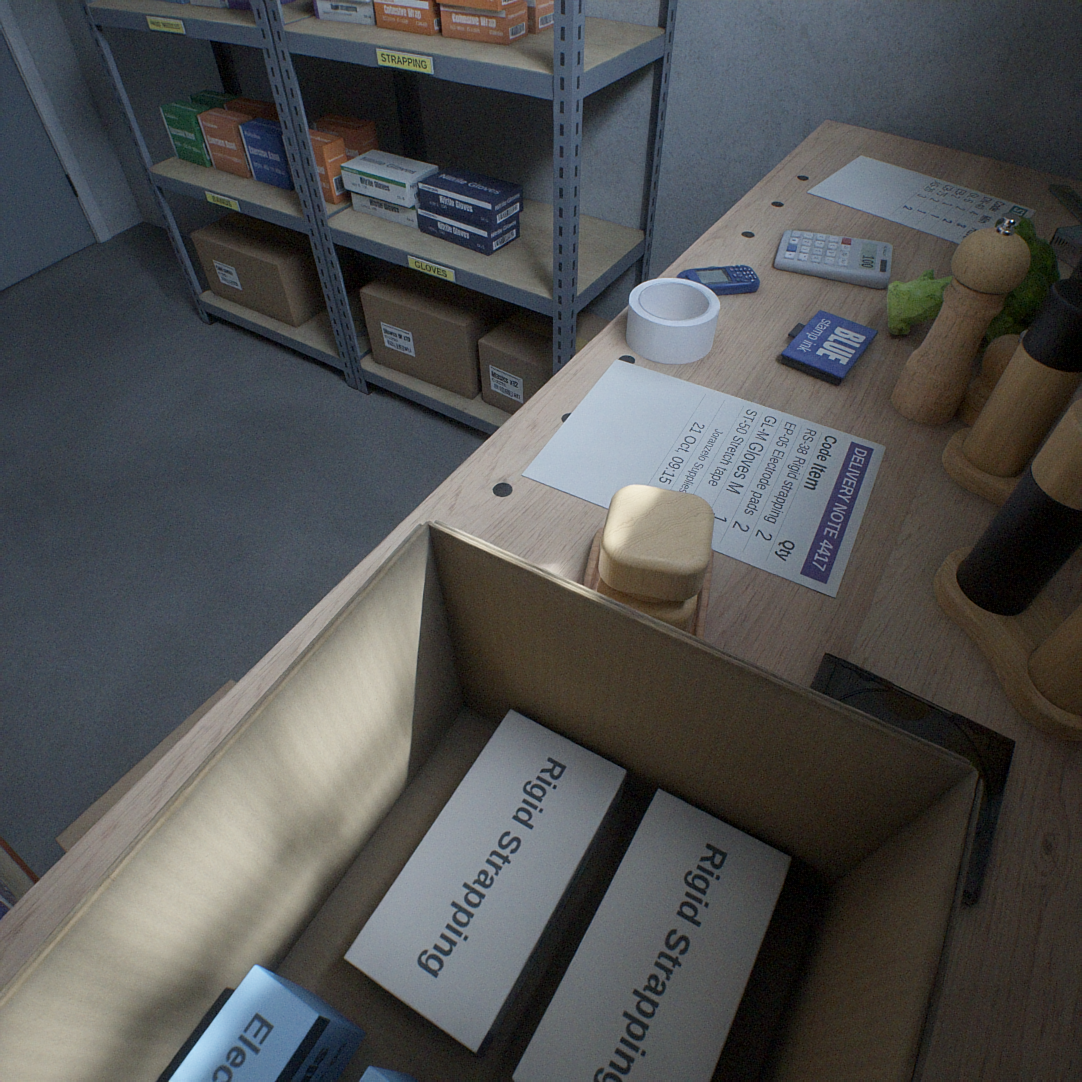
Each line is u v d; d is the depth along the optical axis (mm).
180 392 2172
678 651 314
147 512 1839
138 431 2054
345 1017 374
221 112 1896
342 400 2131
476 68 1228
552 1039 334
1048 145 1143
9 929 409
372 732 386
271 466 1947
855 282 878
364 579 584
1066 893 417
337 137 1739
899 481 652
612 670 358
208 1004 337
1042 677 484
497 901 377
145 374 2238
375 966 356
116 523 1815
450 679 459
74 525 1812
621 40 1298
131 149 2670
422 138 1878
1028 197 1065
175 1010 311
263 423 2067
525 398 1840
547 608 348
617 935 365
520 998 385
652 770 416
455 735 489
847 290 873
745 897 376
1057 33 1036
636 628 319
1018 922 407
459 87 1713
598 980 351
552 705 425
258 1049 287
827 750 307
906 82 1202
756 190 1064
